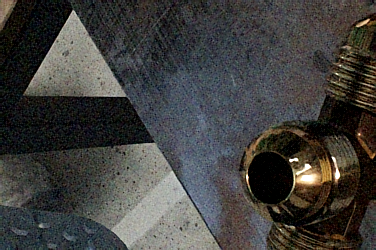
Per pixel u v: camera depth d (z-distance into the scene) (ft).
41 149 1.598
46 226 0.311
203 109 0.508
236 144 0.490
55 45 5.044
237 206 0.491
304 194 0.278
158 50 0.536
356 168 0.302
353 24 0.327
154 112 0.541
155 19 0.537
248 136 0.483
